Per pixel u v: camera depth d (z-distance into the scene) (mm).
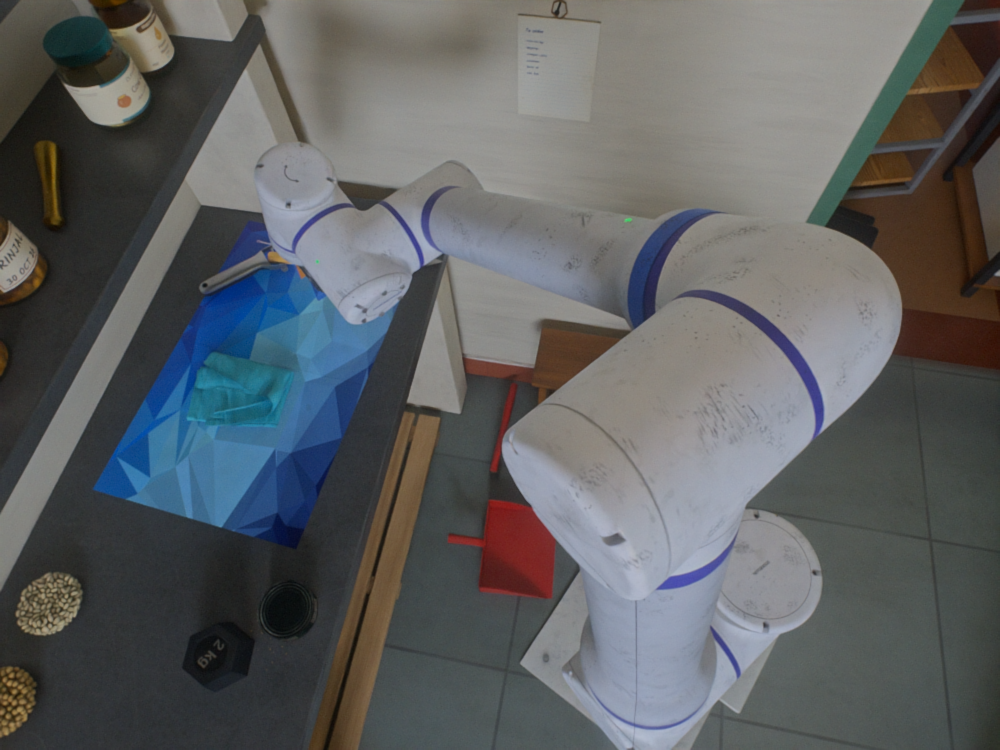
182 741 945
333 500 1105
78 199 876
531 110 1180
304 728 949
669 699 718
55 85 984
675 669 617
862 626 1772
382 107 1250
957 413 2049
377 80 1196
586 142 1230
